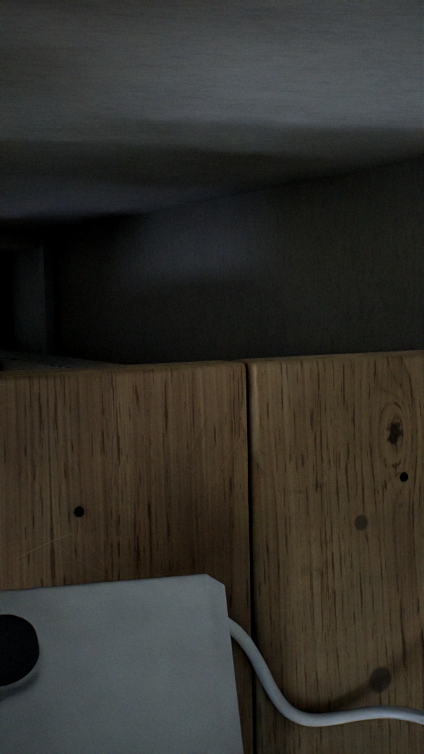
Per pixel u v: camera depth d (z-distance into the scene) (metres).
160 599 0.092
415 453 0.496
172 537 0.447
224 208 0.852
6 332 1.333
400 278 0.651
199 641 0.088
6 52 0.333
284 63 0.358
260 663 0.461
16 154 0.570
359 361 0.481
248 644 0.458
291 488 0.470
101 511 0.434
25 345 1.289
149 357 1.001
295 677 0.475
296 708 0.476
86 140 0.524
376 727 0.494
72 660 0.087
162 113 0.451
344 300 0.706
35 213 0.970
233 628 0.455
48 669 0.086
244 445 0.459
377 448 0.487
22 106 0.427
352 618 0.486
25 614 0.091
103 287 1.099
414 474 0.496
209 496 0.454
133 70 0.364
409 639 0.499
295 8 0.289
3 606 0.092
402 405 0.492
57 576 0.428
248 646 0.458
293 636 0.474
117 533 0.437
